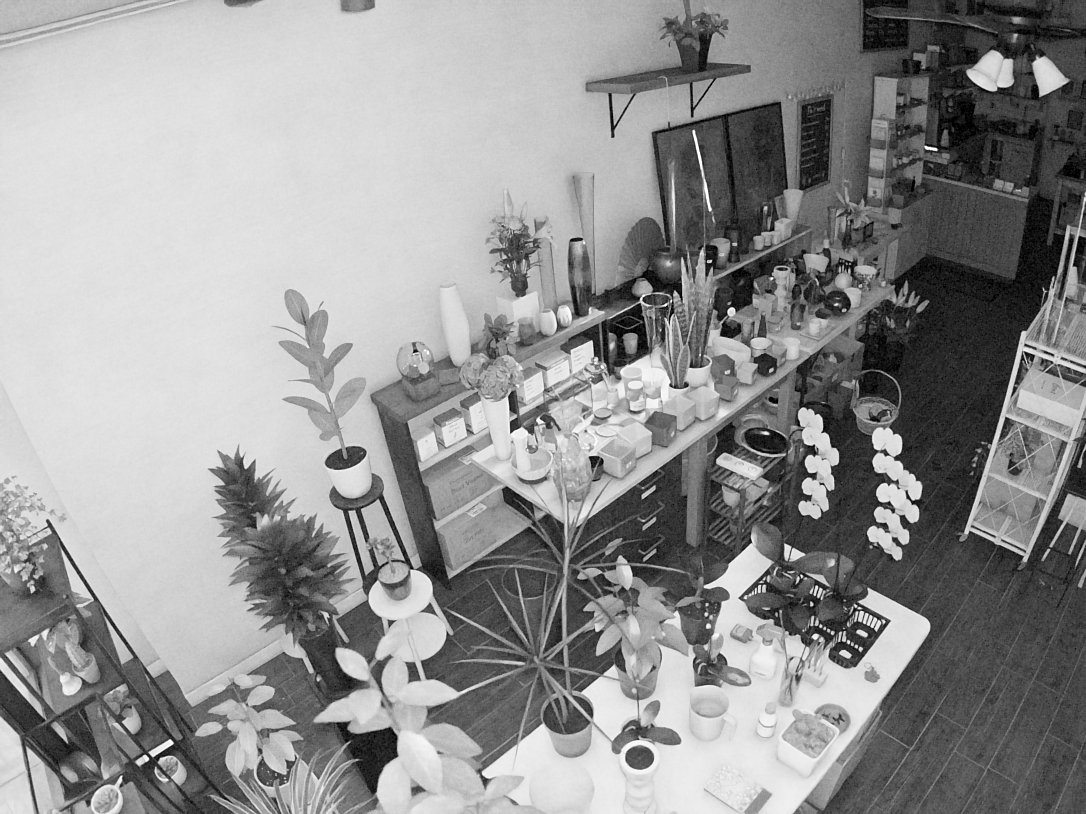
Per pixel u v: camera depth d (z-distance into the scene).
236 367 2.670
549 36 3.081
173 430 2.567
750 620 2.331
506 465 3.212
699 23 3.289
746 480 3.340
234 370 2.669
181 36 2.033
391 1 2.507
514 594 3.144
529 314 3.417
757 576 2.498
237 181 2.398
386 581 2.897
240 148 2.355
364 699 0.922
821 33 4.585
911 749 2.505
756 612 2.352
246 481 2.015
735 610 2.377
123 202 2.130
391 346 3.154
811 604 2.351
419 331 3.230
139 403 2.431
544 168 3.371
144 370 2.403
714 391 3.355
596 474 3.008
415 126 2.816
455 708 2.977
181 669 2.930
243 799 2.600
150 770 2.482
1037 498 3.206
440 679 3.119
